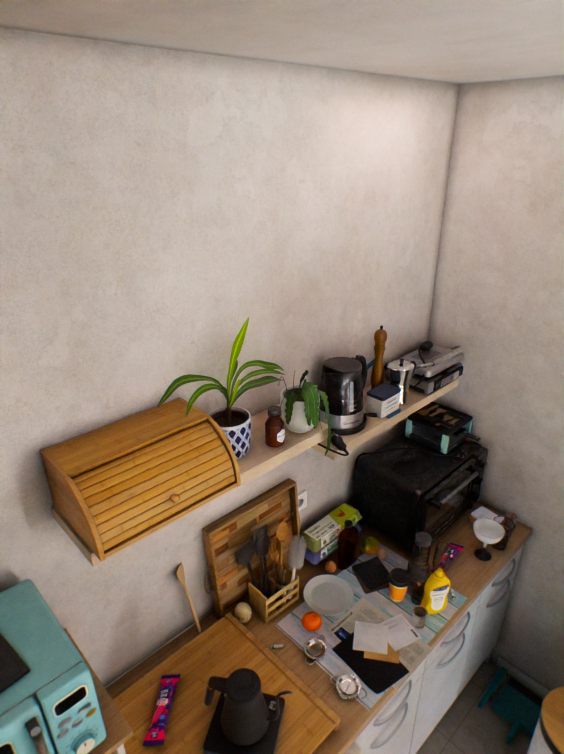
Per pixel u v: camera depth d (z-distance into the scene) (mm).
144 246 1219
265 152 1376
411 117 1754
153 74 1105
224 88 1232
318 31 927
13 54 923
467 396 2270
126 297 1229
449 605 1870
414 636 1753
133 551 1502
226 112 1256
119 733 1139
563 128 1690
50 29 912
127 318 1249
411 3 736
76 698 1011
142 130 1127
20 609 1141
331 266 1711
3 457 1143
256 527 1851
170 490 1201
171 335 1355
